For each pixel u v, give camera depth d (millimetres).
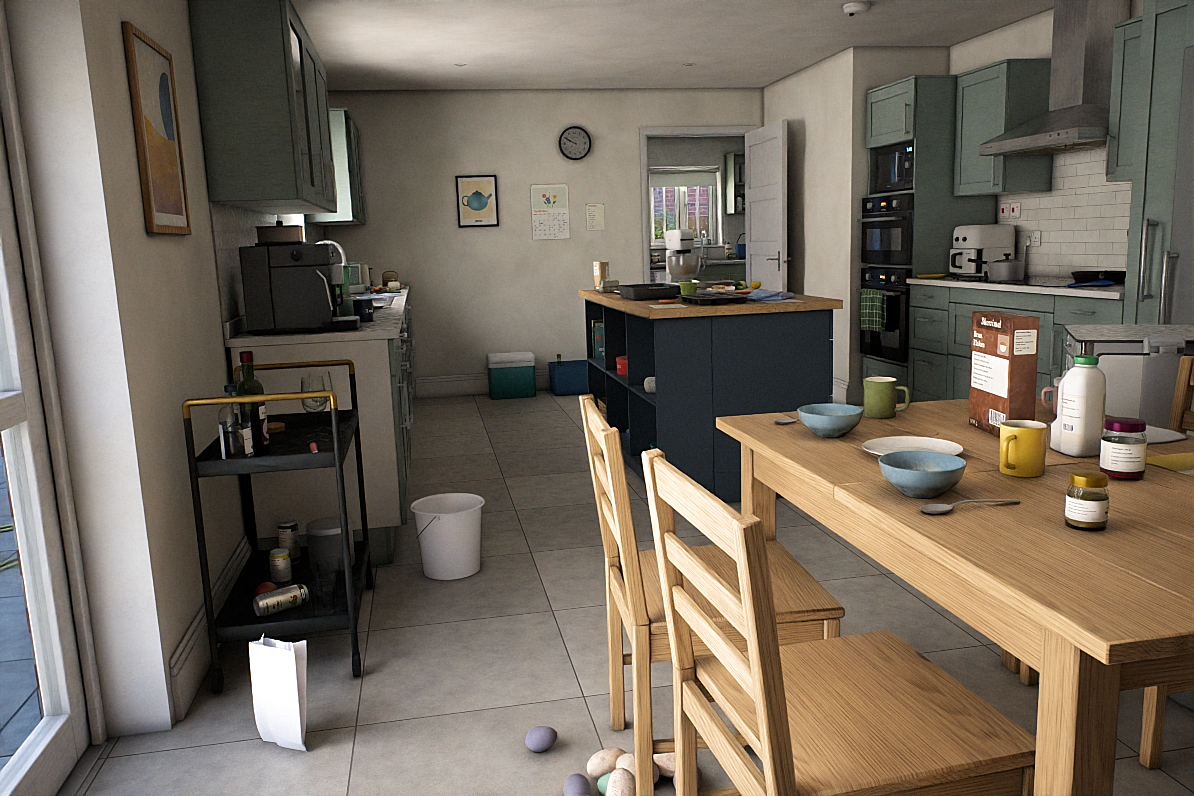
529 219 7334
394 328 3499
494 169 7219
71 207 2132
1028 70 5067
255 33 3164
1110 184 4765
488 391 7481
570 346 7568
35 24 2058
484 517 4117
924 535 1408
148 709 2357
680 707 1636
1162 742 2039
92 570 2274
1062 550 1322
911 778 1282
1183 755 2098
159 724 2369
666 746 1874
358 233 7104
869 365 6252
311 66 3945
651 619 1837
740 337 4076
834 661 1629
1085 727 1151
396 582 3360
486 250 7310
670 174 11110
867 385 2287
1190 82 3439
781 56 6210
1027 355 1968
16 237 2077
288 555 2934
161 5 2773
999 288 4753
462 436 5869
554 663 2669
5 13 2043
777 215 6914
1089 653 1057
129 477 2255
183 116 2948
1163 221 3717
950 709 1453
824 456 1924
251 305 3379
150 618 2320
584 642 2801
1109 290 4080
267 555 3206
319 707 2463
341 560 3064
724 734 1449
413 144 7073
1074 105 4641
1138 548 1318
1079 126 4321
